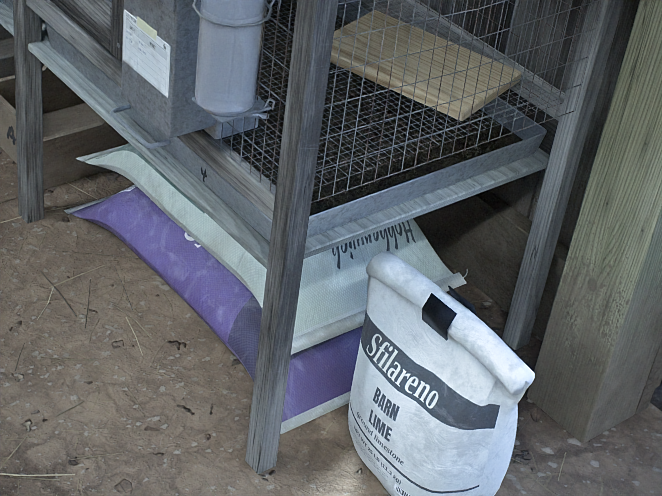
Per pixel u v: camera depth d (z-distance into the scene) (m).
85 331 2.317
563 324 2.183
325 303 2.179
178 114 1.827
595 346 2.137
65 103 2.884
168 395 2.212
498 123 2.259
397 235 2.288
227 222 1.954
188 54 1.778
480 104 2.069
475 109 2.061
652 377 2.269
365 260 2.237
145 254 2.422
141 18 1.801
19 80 2.372
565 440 2.238
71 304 2.371
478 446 1.954
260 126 2.166
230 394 2.232
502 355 1.875
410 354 1.983
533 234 2.282
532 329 2.413
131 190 2.494
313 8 1.600
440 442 1.947
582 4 2.180
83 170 2.687
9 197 2.612
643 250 1.990
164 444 2.119
